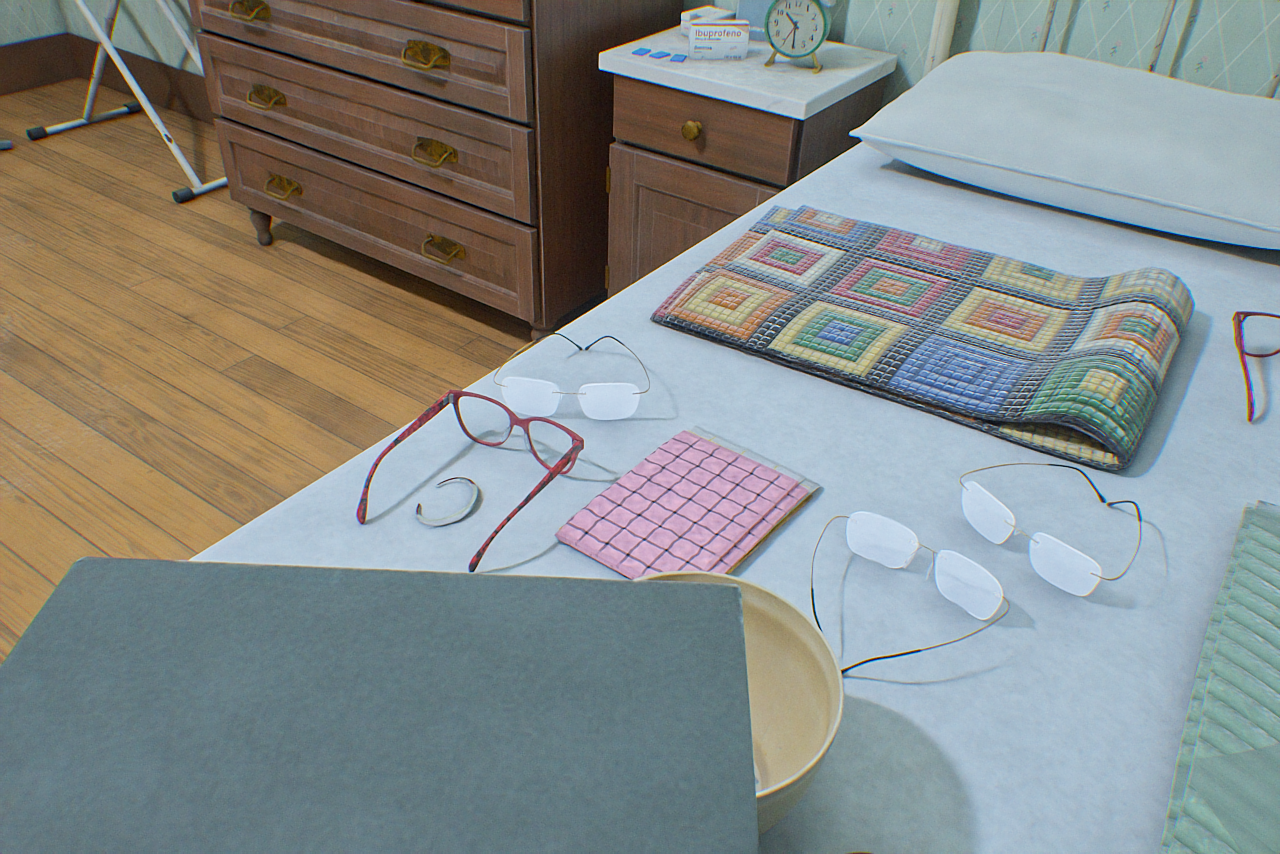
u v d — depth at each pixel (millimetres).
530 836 281
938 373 982
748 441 919
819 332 1038
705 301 1082
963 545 811
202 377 2100
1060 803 620
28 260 2501
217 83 2321
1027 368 984
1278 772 615
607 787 294
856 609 749
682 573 623
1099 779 635
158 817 282
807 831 602
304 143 2229
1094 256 1262
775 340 1030
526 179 1880
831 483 874
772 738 623
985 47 1781
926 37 1833
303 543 788
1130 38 1642
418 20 1855
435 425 921
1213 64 1591
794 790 521
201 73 3219
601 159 2024
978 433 937
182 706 313
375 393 2072
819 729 581
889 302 1097
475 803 289
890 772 637
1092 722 671
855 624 737
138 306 2332
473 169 1954
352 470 864
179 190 2794
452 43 1842
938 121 1369
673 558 767
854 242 1212
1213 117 1297
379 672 326
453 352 2211
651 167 1872
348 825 282
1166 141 1254
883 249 1198
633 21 1947
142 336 2225
